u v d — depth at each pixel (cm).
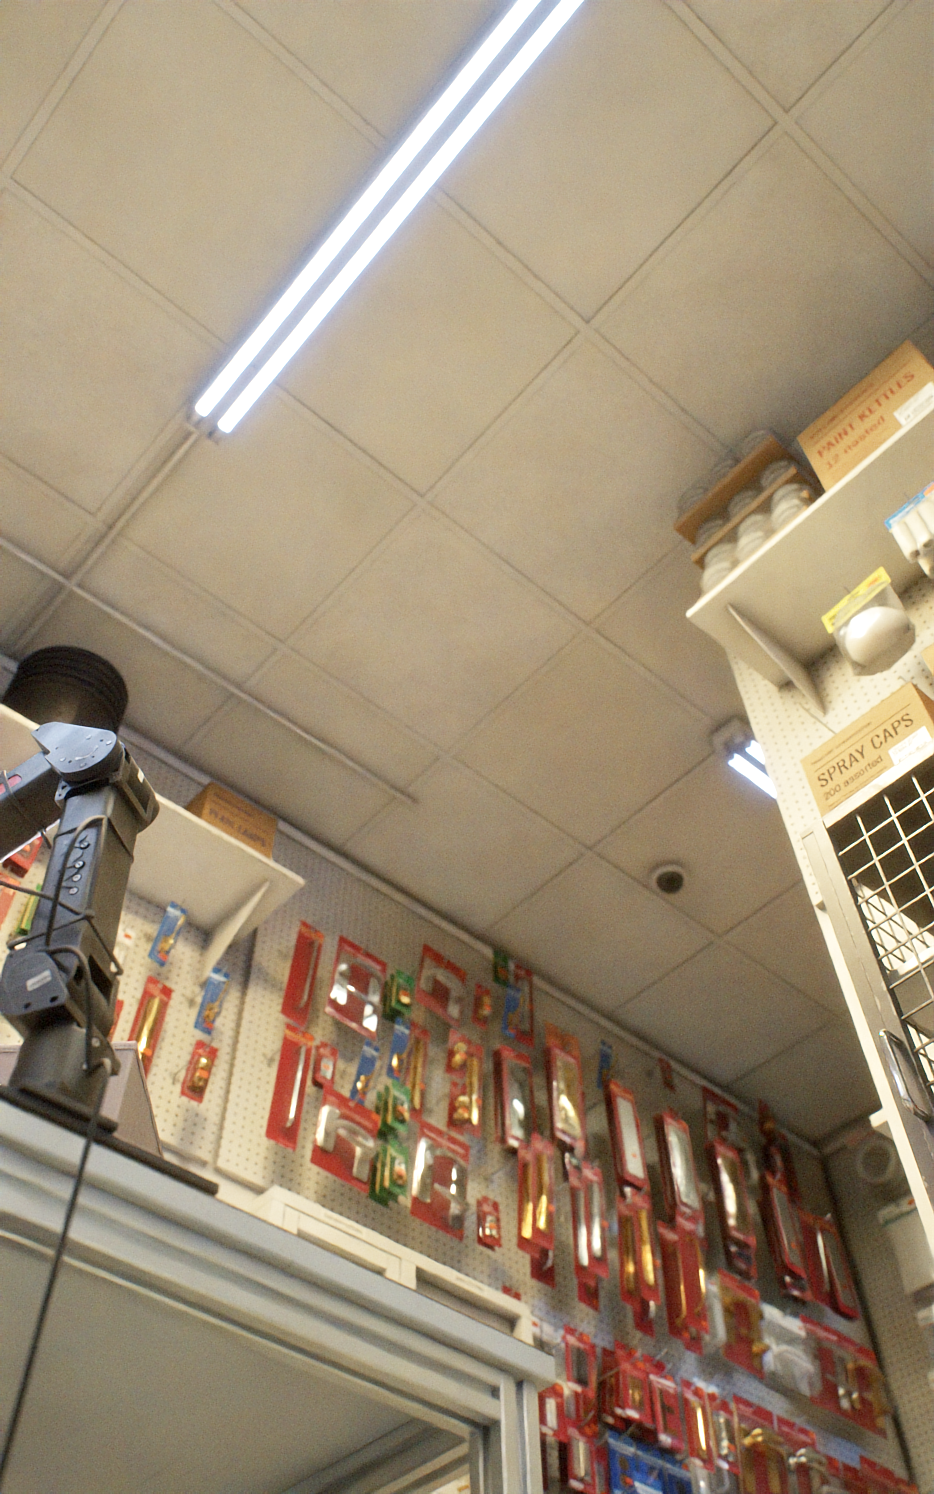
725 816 393.2
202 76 271.4
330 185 284.1
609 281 296.9
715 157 281.5
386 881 408.8
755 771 370.6
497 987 410.0
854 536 268.0
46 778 114.7
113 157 280.6
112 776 110.0
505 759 379.5
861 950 174.7
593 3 264.0
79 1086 83.9
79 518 331.7
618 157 281.3
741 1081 467.1
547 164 282.0
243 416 315.4
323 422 316.0
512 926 421.0
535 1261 327.8
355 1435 98.9
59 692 316.1
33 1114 79.0
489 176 283.4
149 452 320.7
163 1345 91.0
